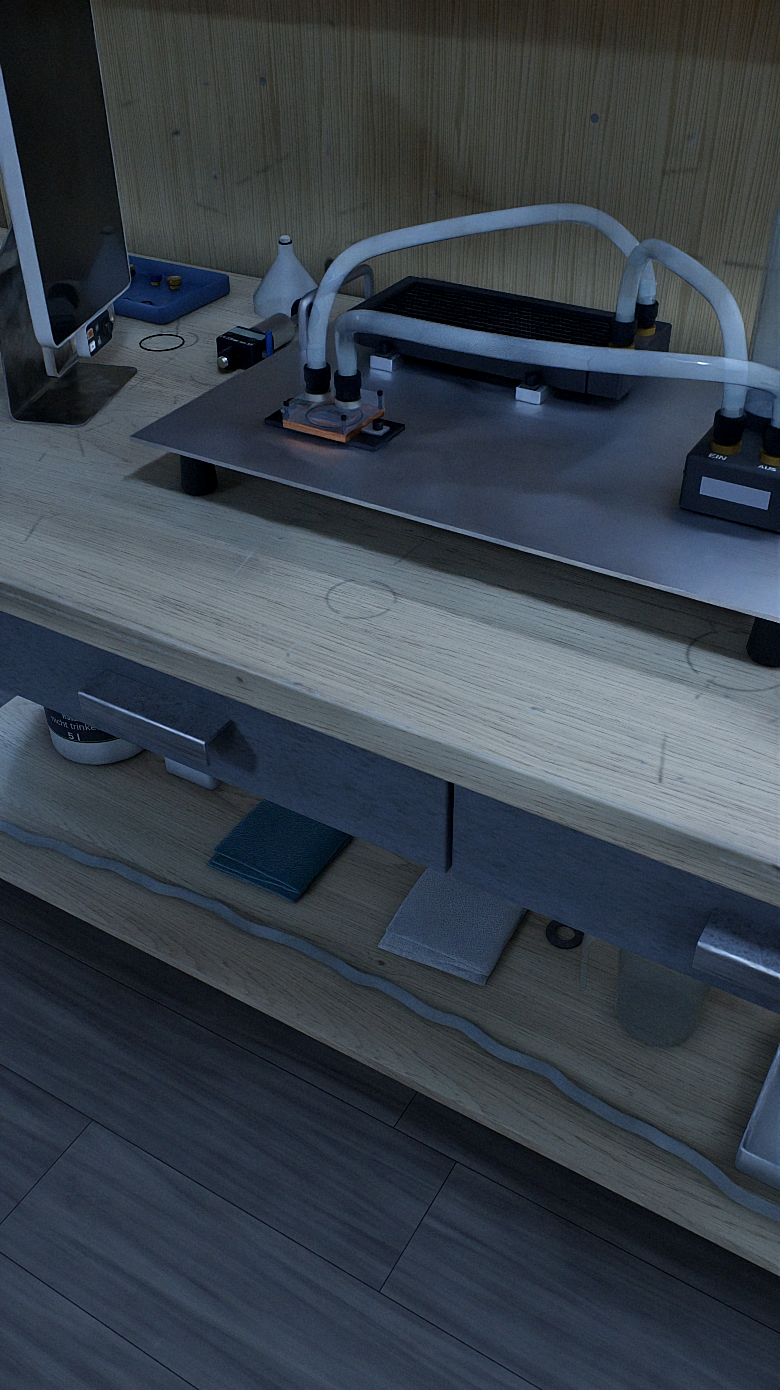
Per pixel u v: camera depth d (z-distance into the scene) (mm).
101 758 1816
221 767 947
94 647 949
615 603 868
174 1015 1669
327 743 861
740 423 826
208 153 1418
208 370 1228
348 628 845
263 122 1357
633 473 916
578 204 1218
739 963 715
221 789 1784
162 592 886
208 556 927
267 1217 1431
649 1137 1315
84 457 1068
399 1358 1300
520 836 807
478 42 1182
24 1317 1339
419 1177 1470
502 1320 1332
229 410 1017
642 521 855
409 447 956
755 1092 1360
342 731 790
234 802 1760
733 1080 1373
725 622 846
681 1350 1304
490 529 848
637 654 816
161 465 1054
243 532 957
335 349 1127
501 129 1217
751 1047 1408
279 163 1375
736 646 823
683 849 687
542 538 837
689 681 791
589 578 896
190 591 886
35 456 1071
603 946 1534
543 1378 1282
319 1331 1324
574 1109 1344
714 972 731
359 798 876
